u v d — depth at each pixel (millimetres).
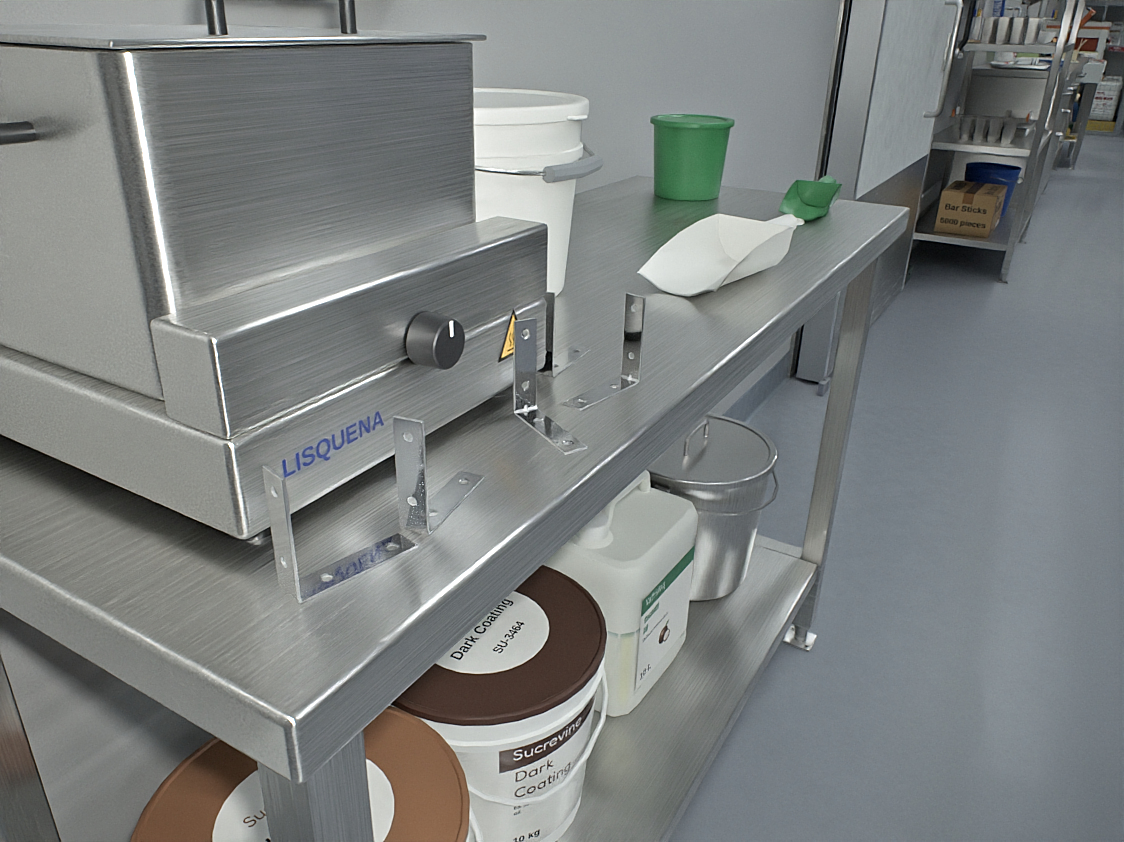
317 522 498
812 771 1428
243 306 441
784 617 1476
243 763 843
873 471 2383
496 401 658
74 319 474
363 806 466
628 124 1552
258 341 423
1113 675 1655
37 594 446
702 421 1509
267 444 445
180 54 406
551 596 1094
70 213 439
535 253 625
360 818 466
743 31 1914
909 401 2827
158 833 769
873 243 1185
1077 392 2926
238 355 415
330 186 507
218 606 426
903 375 3034
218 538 481
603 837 1074
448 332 520
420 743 870
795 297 919
